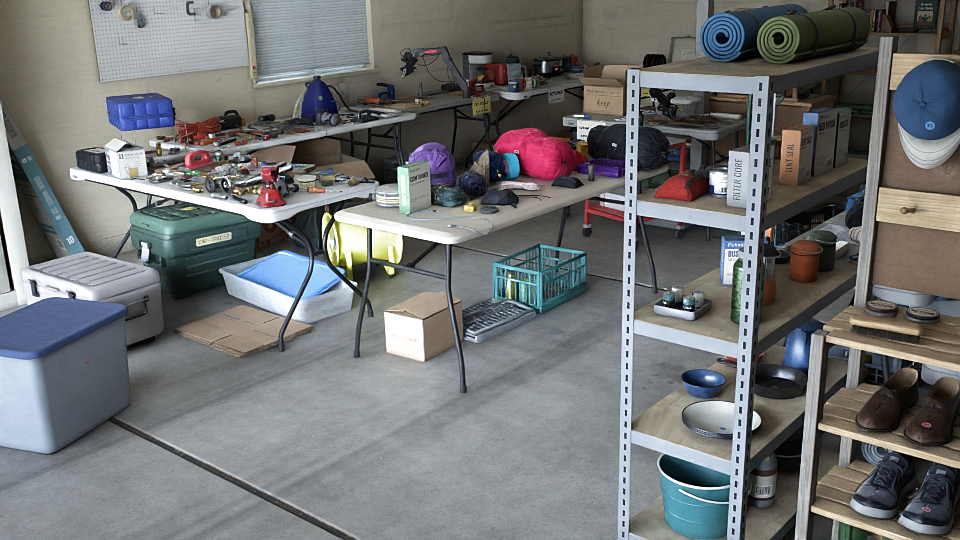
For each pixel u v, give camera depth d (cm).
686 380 317.0
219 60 686.1
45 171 606.4
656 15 965.1
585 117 689.4
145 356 477.8
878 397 248.0
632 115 263.5
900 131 241.9
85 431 397.9
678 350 466.8
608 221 701.2
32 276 488.4
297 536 322.6
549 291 549.0
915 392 253.9
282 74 737.7
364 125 691.5
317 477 359.6
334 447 381.7
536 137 498.5
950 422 238.2
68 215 623.0
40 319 400.0
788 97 679.5
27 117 592.0
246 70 708.0
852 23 287.4
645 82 258.7
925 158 238.9
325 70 778.0
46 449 381.3
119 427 403.8
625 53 998.2
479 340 483.2
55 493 353.9
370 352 474.8
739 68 258.4
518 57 949.3
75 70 609.8
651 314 283.9
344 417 406.9
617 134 518.0
